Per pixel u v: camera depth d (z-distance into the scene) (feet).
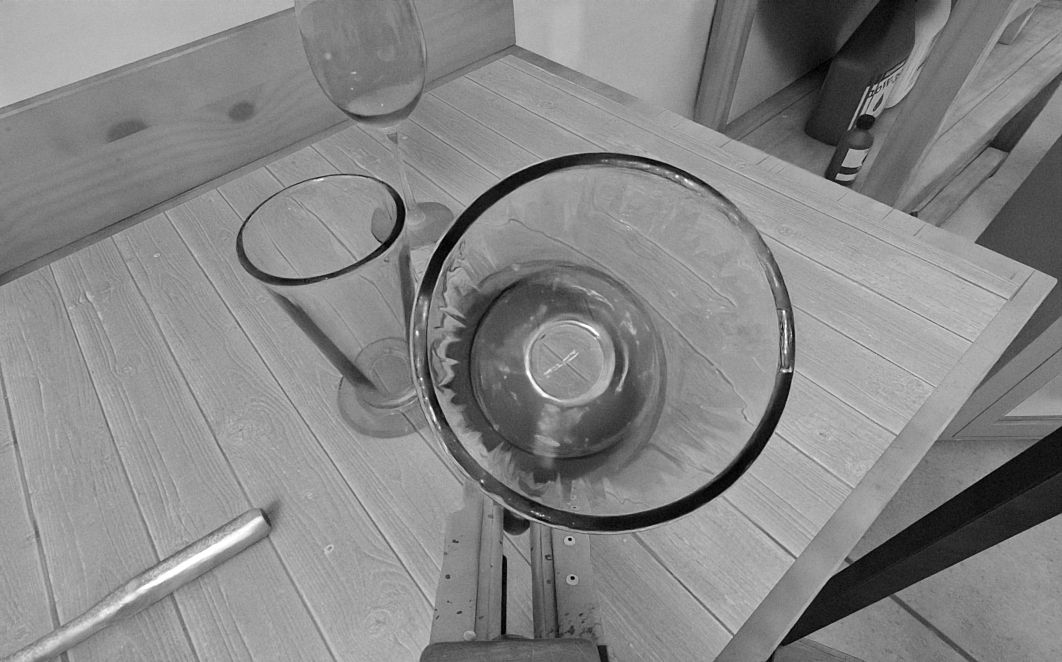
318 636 0.911
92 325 1.430
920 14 3.673
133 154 1.640
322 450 1.138
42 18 1.410
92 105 1.507
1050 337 3.094
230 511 1.066
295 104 1.871
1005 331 1.201
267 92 1.789
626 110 1.918
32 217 1.565
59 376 1.325
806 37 4.266
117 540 1.046
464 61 2.219
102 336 1.401
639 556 0.954
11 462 1.177
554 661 0.289
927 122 2.720
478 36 2.194
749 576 0.919
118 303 1.477
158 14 1.560
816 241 1.424
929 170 3.630
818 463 1.037
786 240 1.435
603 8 2.678
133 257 1.600
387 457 1.116
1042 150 6.263
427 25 2.022
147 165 1.681
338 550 1.001
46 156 1.505
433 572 0.963
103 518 1.077
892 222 1.452
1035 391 3.566
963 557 1.490
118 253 1.618
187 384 1.278
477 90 2.097
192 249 1.603
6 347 1.402
